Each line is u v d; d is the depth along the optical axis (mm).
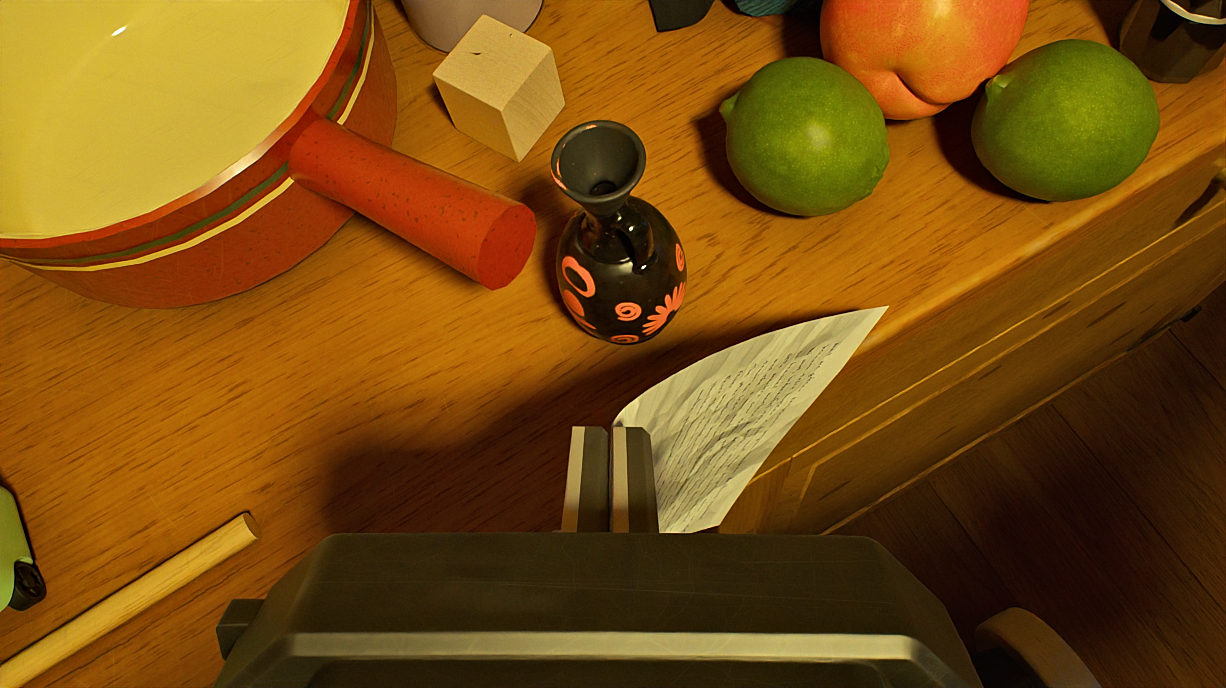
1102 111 330
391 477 360
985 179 388
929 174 392
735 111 361
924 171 393
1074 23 417
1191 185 486
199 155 427
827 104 340
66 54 450
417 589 131
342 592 130
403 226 317
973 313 466
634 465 186
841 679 120
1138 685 1072
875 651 123
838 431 547
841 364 361
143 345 397
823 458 623
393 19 462
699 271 384
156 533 360
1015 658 955
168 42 460
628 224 297
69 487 372
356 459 364
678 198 400
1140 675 1076
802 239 385
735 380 301
